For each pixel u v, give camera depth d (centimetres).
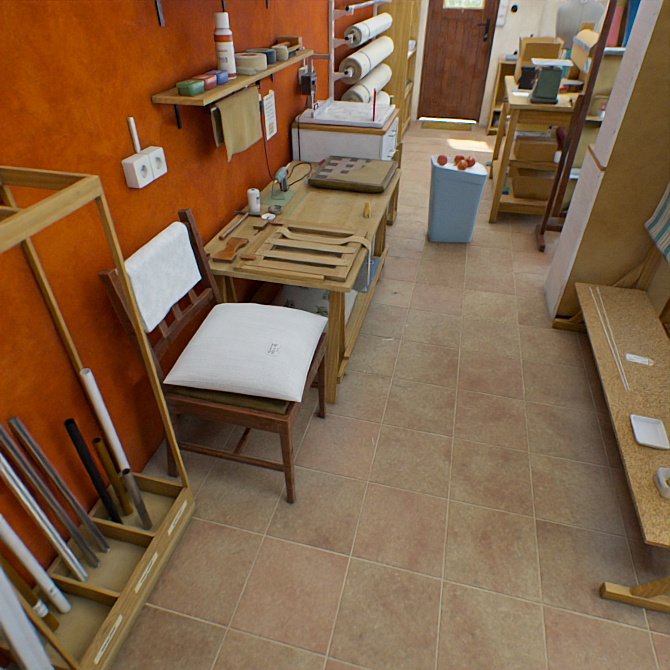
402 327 263.9
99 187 101.9
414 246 341.4
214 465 190.1
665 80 193.4
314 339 166.5
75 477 150.5
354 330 232.4
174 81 169.1
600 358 196.7
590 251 241.2
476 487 182.3
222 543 164.2
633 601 147.0
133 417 176.3
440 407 215.7
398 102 519.3
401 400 219.1
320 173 258.2
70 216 132.2
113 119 142.6
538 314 274.4
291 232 212.3
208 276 179.2
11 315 118.6
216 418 156.7
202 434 202.7
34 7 111.7
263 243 198.8
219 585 153.0
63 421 141.7
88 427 152.9
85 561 153.9
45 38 115.8
